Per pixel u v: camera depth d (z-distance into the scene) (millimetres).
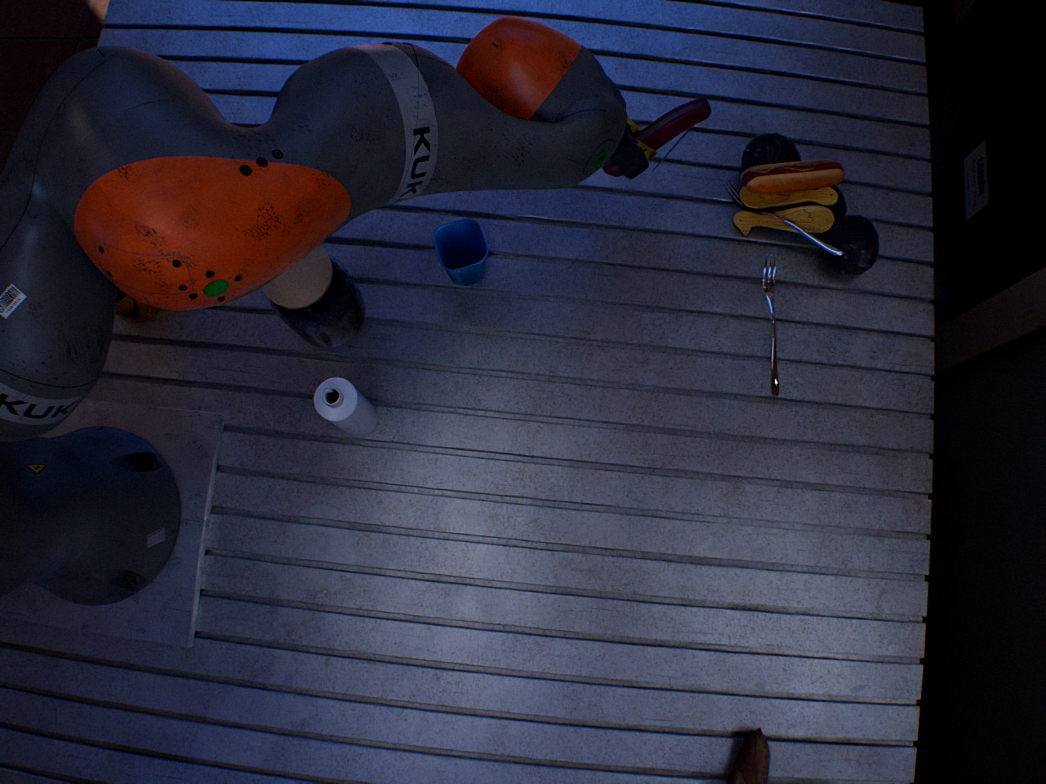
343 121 601
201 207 520
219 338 1124
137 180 506
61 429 1086
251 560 1074
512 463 1095
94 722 1037
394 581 1070
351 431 1048
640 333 1125
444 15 1207
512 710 1043
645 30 1203
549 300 1145
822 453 1097
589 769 1036
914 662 1062
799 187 1089
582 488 1090
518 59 736
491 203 1156
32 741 1031
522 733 1038
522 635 1059
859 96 1186
